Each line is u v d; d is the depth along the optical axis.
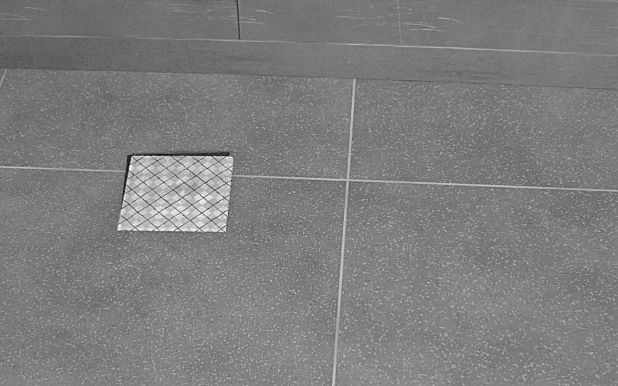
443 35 1.987
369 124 1.979
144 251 1.786
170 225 1.817
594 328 1.672
